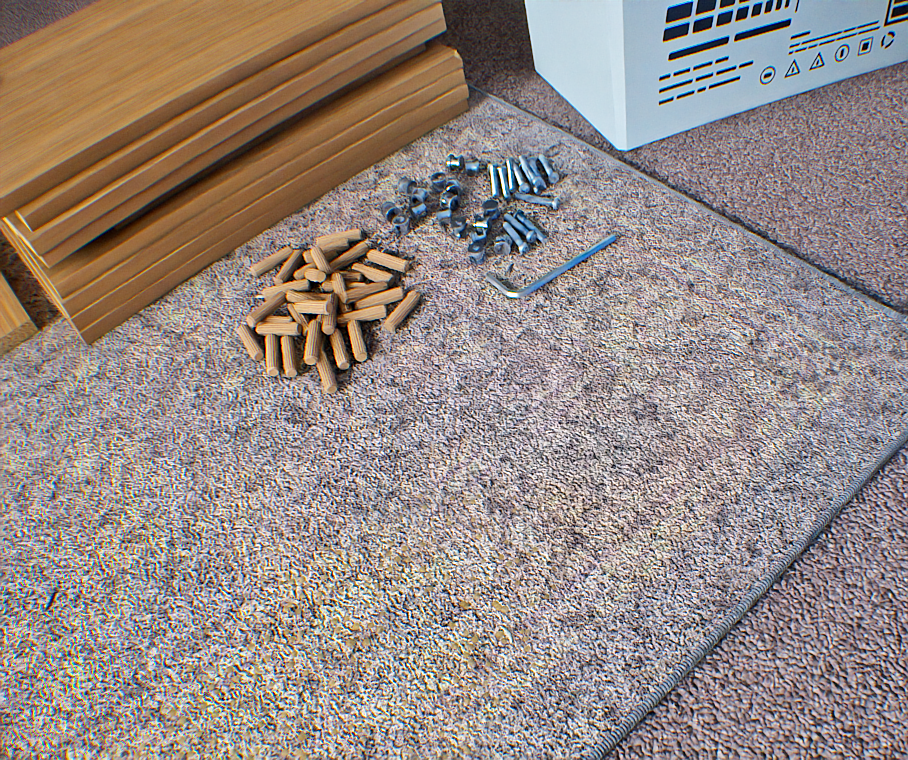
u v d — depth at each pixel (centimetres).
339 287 65.2
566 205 71.9
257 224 72.1
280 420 59.5
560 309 64.2
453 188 72.6
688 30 70.1
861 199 71.3
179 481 56.7
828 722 44.7
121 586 51.9
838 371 58.7
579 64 76.2
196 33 70.2
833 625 48.1
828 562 50.6
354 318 64.0
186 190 67.8
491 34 94.1
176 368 63.5
